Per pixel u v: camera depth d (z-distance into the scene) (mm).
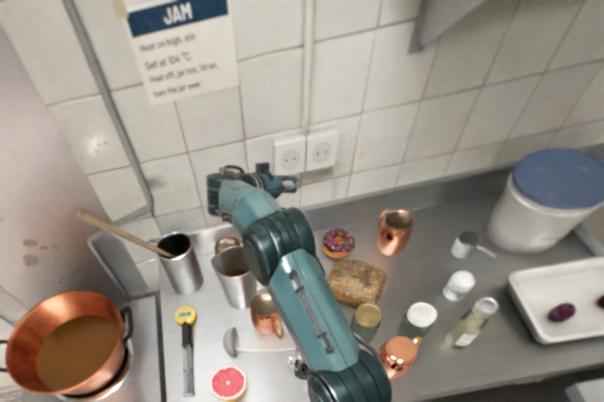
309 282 449
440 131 899
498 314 916
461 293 917
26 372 1063
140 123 778
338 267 954
